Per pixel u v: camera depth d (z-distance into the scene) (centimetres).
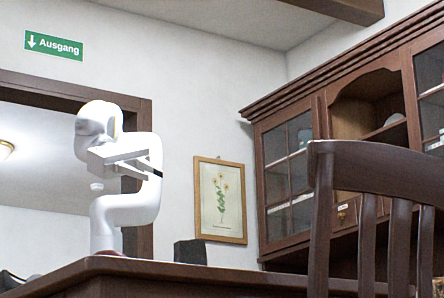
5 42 414.6
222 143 468.0
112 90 439.9
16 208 796.0
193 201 447.3
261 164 450.6
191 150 455.7
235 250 452.7
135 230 424.7
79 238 822.1
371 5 441.6
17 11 422.9
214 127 468.1
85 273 160.3
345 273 436.3
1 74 406.9
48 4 433.7
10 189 744.5
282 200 432.4
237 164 466.3
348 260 436.0
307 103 426.9
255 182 472.5
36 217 804.3
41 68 421.3
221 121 471.8
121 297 161.7
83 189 750.9
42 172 704.0
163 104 454.4
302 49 499.0
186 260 179.3
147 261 163.1
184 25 475.2
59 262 804.0
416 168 159.8
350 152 151.8
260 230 442.4
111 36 448.8
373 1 443.3
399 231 156.1
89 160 206.9
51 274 170.4
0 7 418.4
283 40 496.3
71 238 817.6
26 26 423.3
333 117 420.7
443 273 383.6
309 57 492.5
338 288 186.2
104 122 215.0
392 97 428.1
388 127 388.0
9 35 416.8
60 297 174.4
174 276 165.6
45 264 795.8
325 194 146.6
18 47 417.7
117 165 202.8
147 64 456.1
